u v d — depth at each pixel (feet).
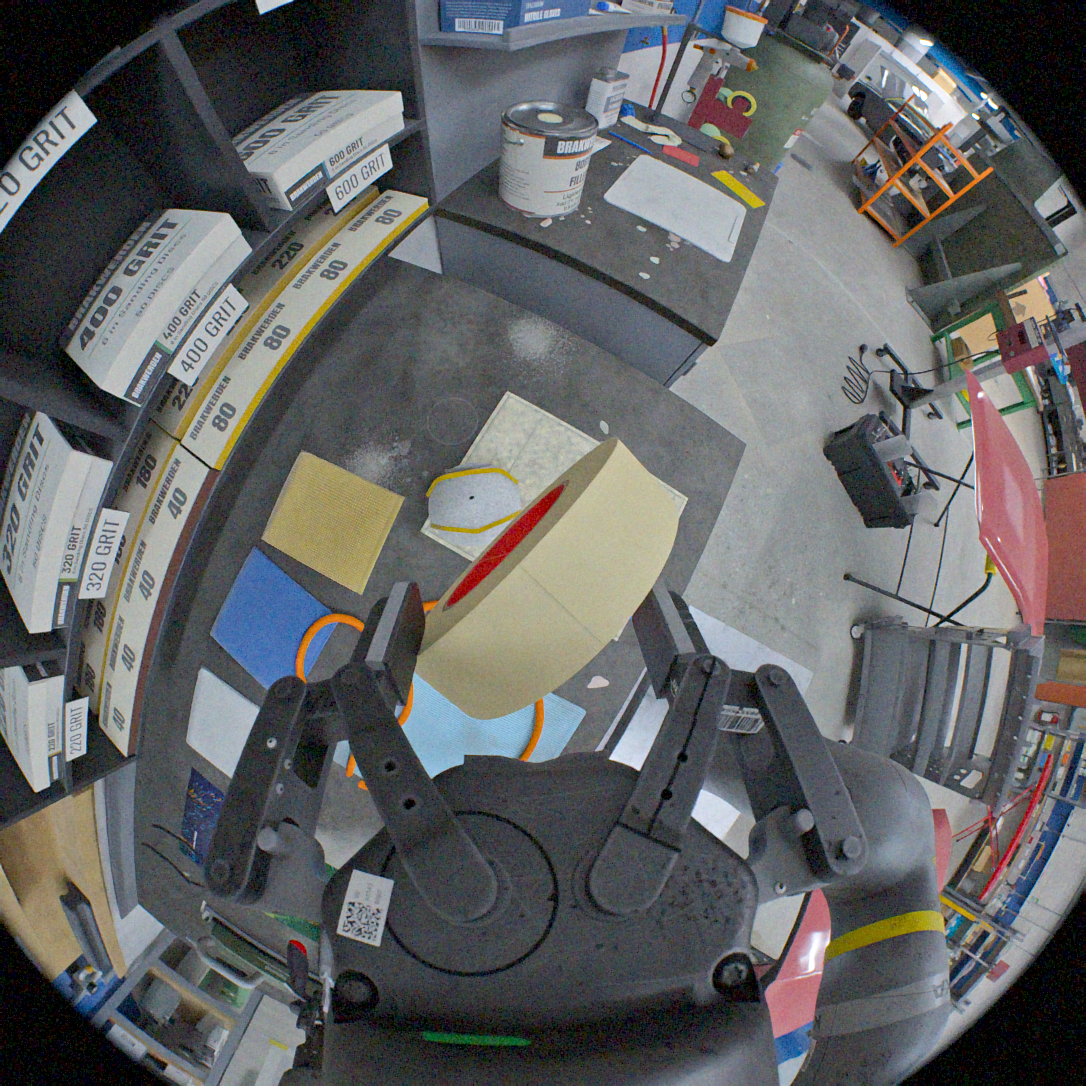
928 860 0.504
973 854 5.504
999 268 2.804
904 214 6.897
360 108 0.543
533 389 1.705
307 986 1.168
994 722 5.769
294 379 1.600
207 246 0.510
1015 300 3.526
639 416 1.746
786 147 3.725
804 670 2.058
